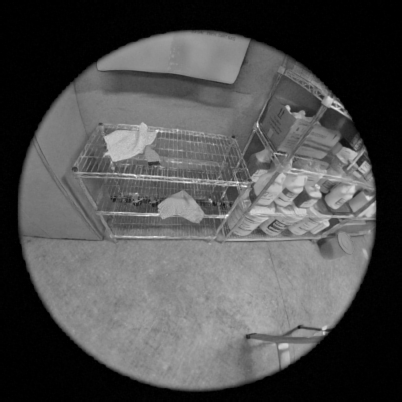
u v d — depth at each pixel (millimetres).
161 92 834
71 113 755
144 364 930
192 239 1545
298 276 1515
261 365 1026
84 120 902
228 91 855
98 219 1266
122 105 867
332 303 1393
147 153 806
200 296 1269
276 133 817
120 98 831
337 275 1593
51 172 667
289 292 1406
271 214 1116
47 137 594
